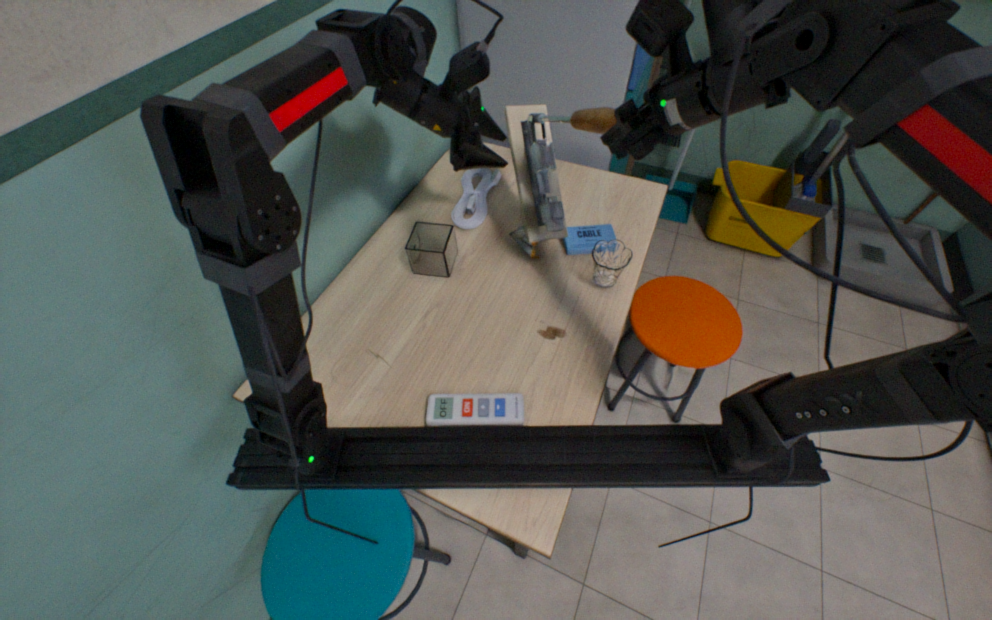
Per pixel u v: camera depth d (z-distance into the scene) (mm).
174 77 464
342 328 755
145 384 546
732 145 1840
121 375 514
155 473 601
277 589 758
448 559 1136
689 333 1062
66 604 542
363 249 875
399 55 460
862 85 262
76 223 426
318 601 745
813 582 1106
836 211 1841
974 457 1285
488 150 576
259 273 359
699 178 2021
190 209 346
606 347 716
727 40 332
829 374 378
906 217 1770
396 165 907
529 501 573
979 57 228
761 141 1778
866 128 266
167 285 531
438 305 780
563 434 587
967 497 1219
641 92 1063
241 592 880
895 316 1604
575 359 704
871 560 1132
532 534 548
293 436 470
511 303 779
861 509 1207
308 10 591
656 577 1122
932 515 1193
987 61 228
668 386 1454
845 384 347
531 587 1116
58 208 409
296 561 783
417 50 506
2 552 458
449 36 937
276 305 397
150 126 308
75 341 458
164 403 579
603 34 842
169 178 329
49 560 505
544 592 1108
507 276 819
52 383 451
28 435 446
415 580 1132
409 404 663
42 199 396
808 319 1606
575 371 690
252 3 519
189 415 623
